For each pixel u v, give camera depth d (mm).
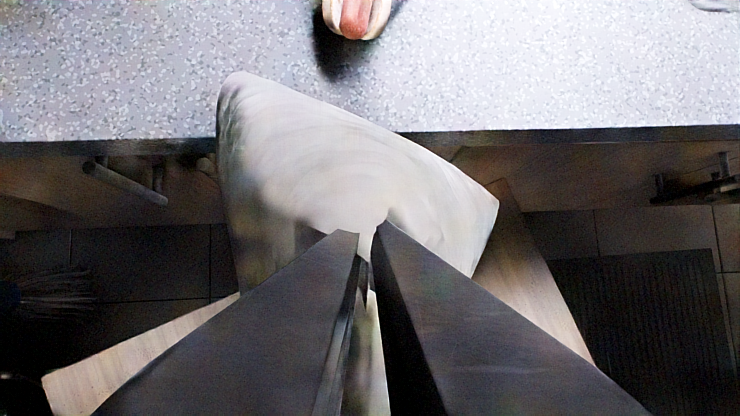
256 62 340
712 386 1228
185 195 730
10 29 332
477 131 346
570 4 364
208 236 1203
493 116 346
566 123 349
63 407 433
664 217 1293
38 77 328
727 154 631
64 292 1075
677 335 1242
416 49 350
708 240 1291
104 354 442
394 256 79
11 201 713
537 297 478
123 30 337
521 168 655
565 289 1240
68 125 324
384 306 86
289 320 59
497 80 350
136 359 444
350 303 82
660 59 362
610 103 354
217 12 344
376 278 95
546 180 748
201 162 407
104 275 1172
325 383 54
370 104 341
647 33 365
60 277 1078
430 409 52
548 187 810
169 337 448
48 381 436
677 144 567
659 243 1280
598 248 1269
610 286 1250
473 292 67
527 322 60
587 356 472
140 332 1157
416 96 344
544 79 353
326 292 66
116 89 330
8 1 335
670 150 595
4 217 849
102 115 327
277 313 60
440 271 74
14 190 642
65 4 337
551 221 1270
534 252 484
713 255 1285
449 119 343
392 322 77
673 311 1251
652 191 904
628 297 1247
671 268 1267
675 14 369
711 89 361
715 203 1122
